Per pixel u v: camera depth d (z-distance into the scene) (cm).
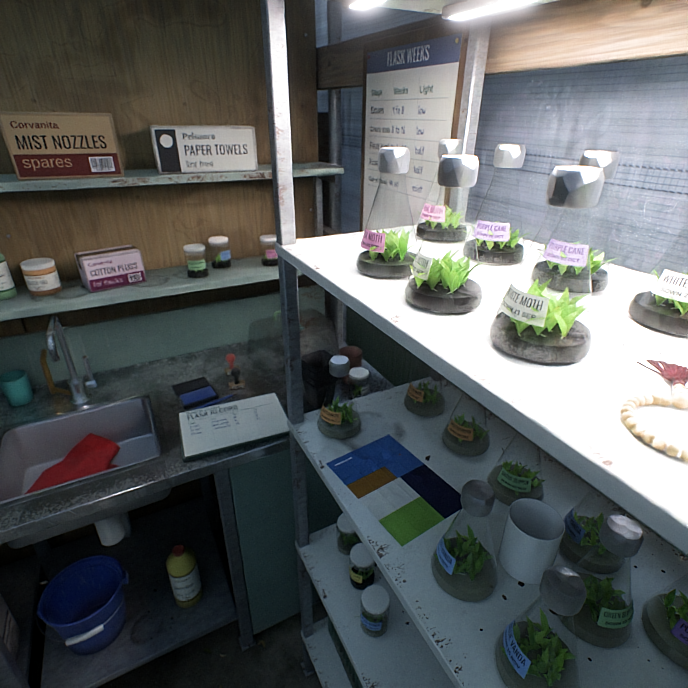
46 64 120.2
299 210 169.2
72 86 124.4
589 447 33.3
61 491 105.9
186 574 144.4
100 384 147.1
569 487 86.2
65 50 120.8
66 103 125.3
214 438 120.9
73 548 172.2
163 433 124.6
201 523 182.4
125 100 131.0
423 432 100.6
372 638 101.5
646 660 59.4
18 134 107.5
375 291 62.1
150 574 162.6
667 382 41.4
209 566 165.3
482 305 57.7
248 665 153.1
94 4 119.8
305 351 168.0
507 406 38.6
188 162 126.1
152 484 108.5
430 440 98.1
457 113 98.4
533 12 79.1
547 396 39.2
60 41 119.7
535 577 67.5
